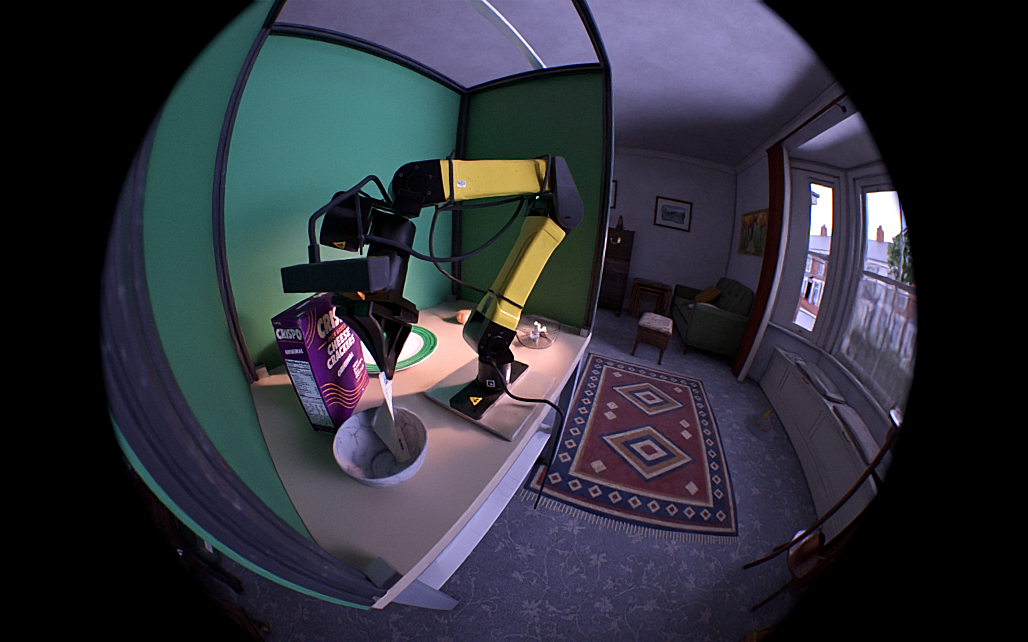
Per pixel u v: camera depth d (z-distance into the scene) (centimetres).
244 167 23.2
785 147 75.3
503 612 37.9
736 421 114.3
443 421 38.0
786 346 124.3
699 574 35.7
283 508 12.8
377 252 24.7
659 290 290.3
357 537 16.6
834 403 48.0
